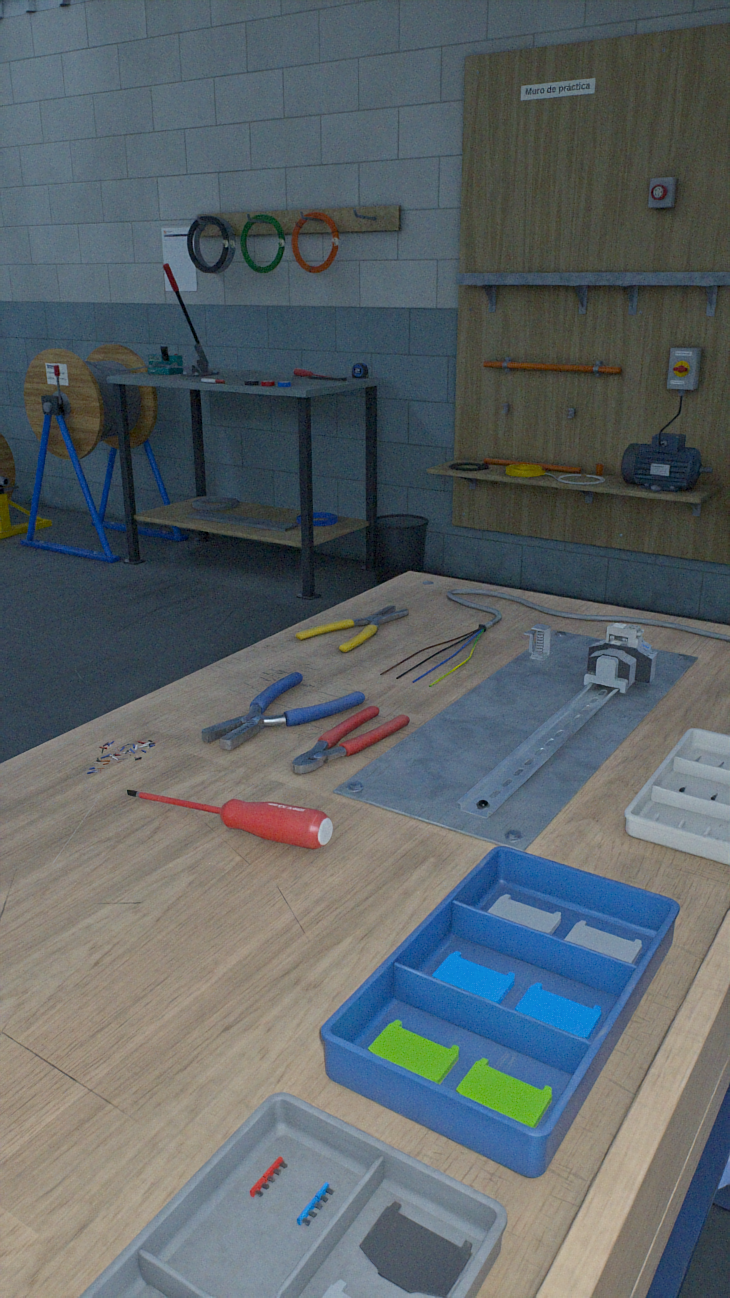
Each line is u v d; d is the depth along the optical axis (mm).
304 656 1243
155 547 5235
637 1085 586
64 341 5650
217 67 4590
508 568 4542
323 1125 535
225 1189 515
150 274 5167
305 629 1338
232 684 1160
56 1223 502
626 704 1094
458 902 703
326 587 4556
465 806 884
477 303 4227
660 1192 481
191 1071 598
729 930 594
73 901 760
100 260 5324
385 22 4101
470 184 4091
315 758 959
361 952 702
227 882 783
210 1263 477
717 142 3558
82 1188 522
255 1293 463
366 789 917
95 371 4936
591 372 4050
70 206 5326
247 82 4529
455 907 704
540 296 4071
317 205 4521
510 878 768
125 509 4868
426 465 4615
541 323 4102
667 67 3573
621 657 1121
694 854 814
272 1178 519
